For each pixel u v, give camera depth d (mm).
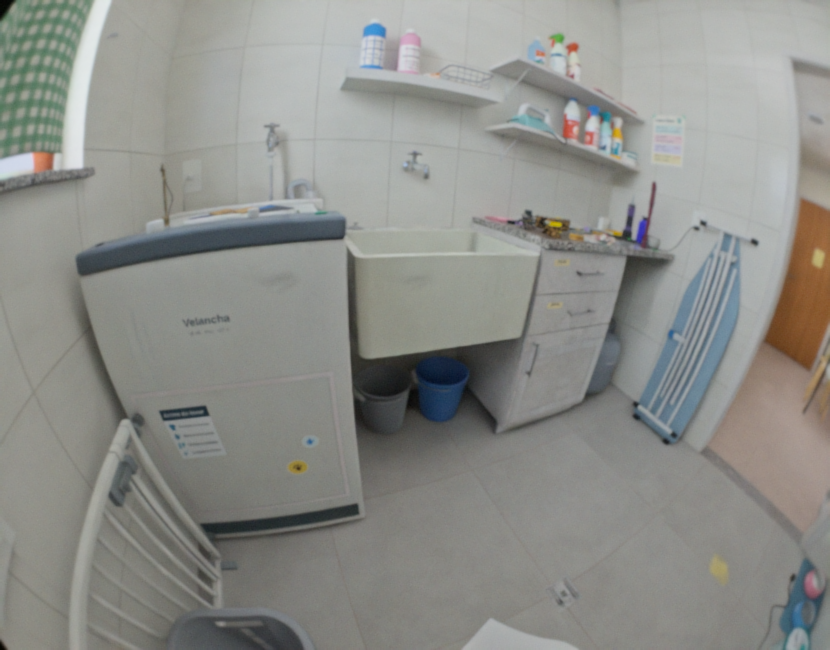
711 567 662
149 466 507
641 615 594
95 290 387
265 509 784
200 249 462
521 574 813
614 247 1117
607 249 1104
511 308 1034
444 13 907
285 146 980
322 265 572
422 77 890
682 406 1275
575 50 1016
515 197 1436
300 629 387
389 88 951
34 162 192
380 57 847
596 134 1243
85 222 400
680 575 684
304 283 573
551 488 1143
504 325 1056
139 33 347
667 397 1324
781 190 694
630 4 978
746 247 946
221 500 709
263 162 975
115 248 380
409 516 1018
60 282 329
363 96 997
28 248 219
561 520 1000
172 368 523
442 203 1320
